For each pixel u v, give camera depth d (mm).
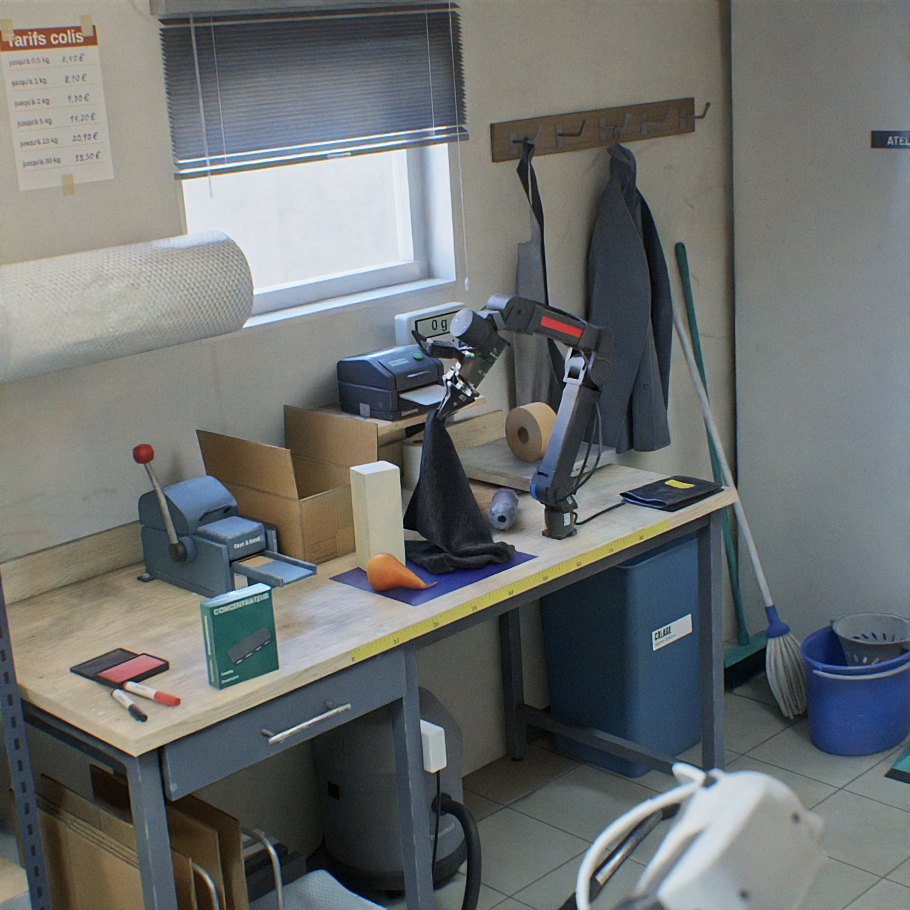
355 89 3470
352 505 3235
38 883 2679
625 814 3900
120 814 3046
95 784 3092
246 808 3630
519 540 3267
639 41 4181
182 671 2706
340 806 3534
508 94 3866
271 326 3460
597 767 4149
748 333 4578
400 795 2991
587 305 4201
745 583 4811
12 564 3073
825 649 4294
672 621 4047
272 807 3687
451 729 3580
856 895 3489
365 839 3522
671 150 4348
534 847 3773
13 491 3076
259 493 3219
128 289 2711
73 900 2922
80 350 2674
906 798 3892
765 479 4661
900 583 4411
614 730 4069
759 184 4427
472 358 3065
